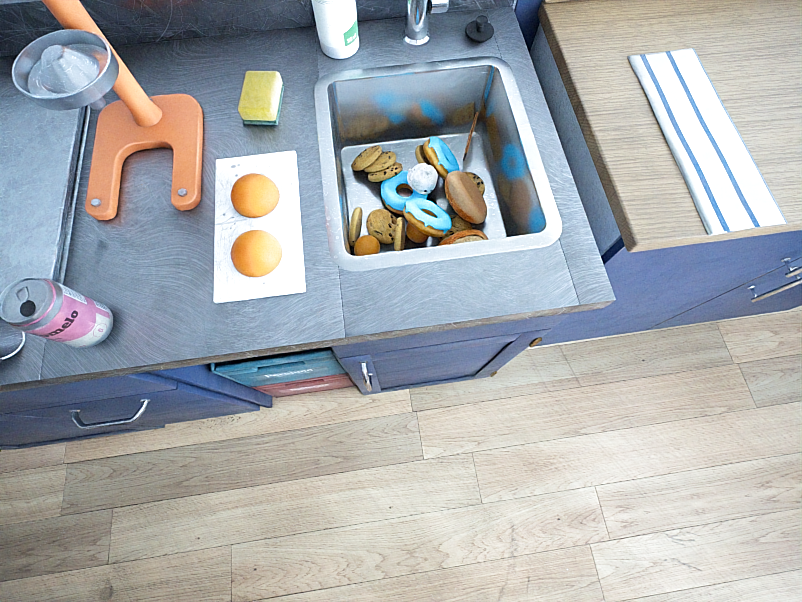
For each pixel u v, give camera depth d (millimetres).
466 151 817
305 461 1358
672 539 1279
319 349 1203
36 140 655
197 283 587
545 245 608
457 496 1321
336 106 772
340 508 1309
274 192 608
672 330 1517
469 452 1368
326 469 1349
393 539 1278
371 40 759
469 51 749
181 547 1270
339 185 689
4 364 546
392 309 573
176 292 582
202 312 572
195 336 560
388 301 578
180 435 1386
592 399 1428
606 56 744
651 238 613
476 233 749
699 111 696
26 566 1253
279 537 1280
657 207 632
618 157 665
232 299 568
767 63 739
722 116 693
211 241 611
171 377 798
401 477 1341
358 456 1363
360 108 787
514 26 772
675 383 1448
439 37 761
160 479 1338
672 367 1468
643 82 718
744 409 1417
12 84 720
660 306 1096
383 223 780
